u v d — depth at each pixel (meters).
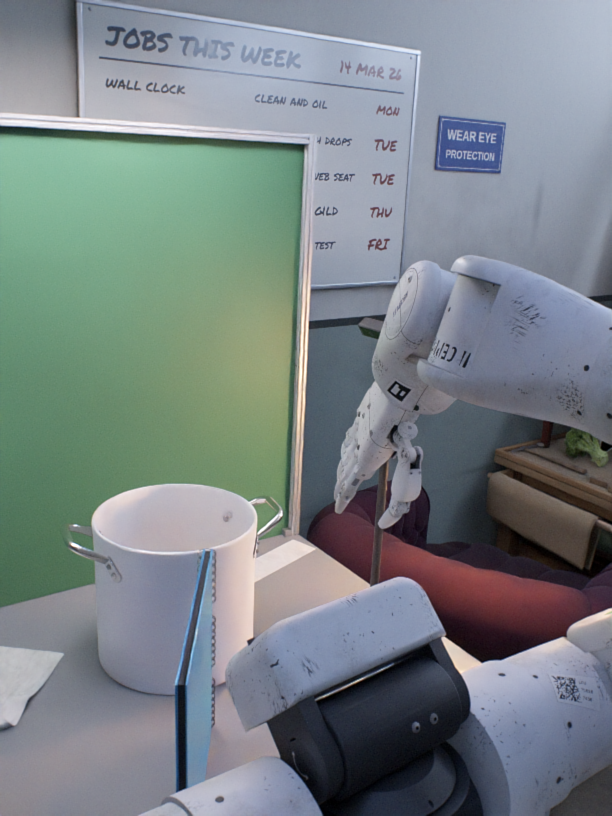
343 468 0.805
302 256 1.769
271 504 1.484
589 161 2.874
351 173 2.263
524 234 2.777
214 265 1.659
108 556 1.312
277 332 1.796
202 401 1.732
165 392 1.674
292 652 0.443
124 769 1.186
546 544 2.720
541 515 2.709
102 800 1.126
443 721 0.469
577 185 2.871
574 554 2.632
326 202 2.241
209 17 1.895
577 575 2.434
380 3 2.181
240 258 1.689
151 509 1.538
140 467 1.689
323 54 2.106
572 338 0.486
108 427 1.621
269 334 1.785
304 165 1.711
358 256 2.359
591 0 2.657
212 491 1.537
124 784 1.157
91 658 1.446
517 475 2.943
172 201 1.567
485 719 0.492
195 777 1.013
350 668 0.455
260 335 1.772
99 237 1.503
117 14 1.774
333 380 2.450
